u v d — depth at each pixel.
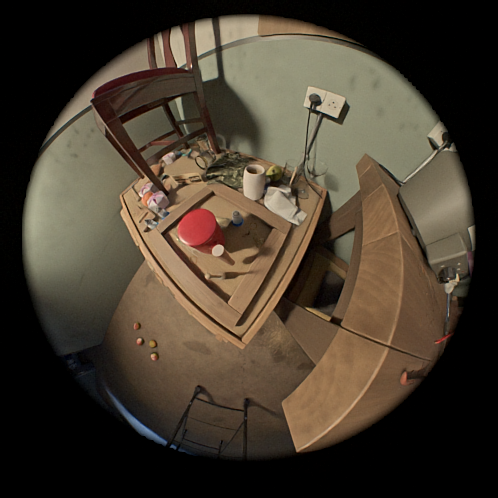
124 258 0.609
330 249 0.728
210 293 0.228
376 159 0.171
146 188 0.350
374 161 0.159
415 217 0.050
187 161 0.493
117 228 0.477
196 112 0.359
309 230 0.312
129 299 0.655
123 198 0.392
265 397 0.352
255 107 0.261
